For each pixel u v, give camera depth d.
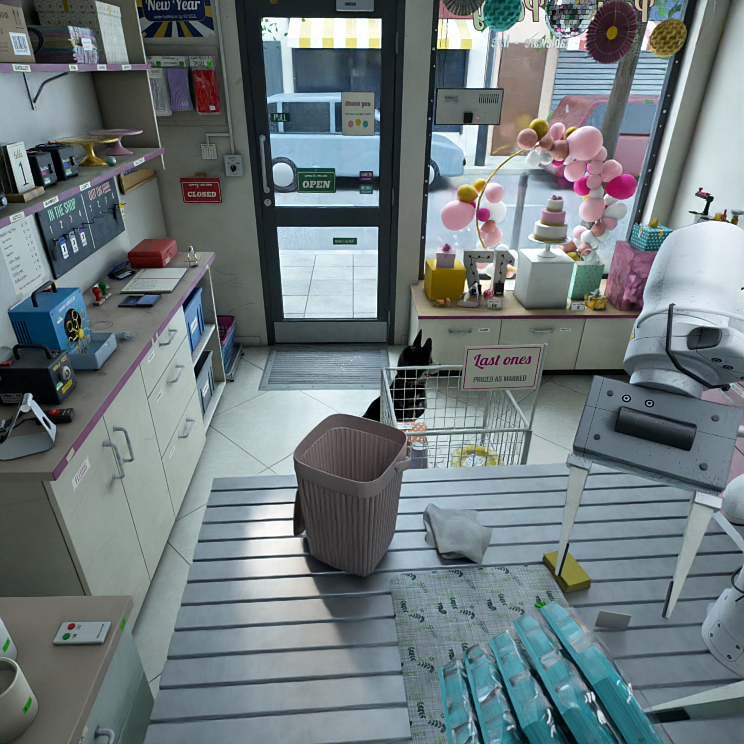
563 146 3.157
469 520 1.362
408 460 1.164
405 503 1.420
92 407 1.580
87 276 2.402
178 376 2.238
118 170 2.102
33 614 0.986
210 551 1.276
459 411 3.200
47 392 1.560
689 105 3.213
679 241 0.569
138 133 2.367
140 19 2.934
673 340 0.519
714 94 3.096
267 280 3.688
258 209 3.451
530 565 1.244
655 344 0.533
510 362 1.575
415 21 2.970
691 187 3.313
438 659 1.046
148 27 2.953
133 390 1.871
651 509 1.406
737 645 1.017
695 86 3.163
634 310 3.348
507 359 1.569
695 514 0.494
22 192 1.585
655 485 1.489
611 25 2.883
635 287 3.274
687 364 0.522
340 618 1.125
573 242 3.549
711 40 3.050
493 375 1.592
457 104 3.209
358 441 1.257
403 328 3.893
